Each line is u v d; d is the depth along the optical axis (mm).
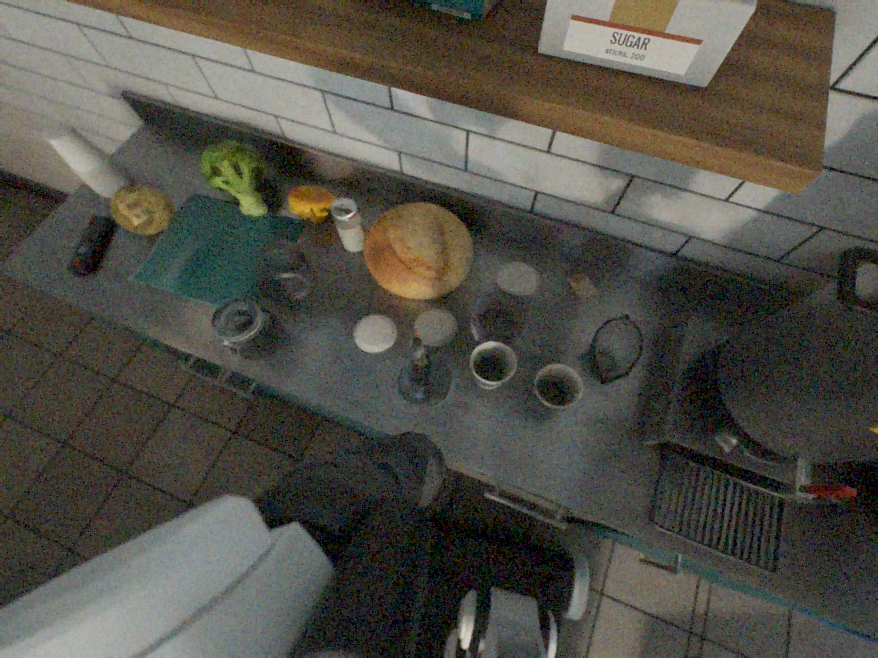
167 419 1695
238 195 937
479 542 1330
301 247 959
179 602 113
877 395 427
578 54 392
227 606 119
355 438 1656
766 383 555
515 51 407
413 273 829
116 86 1055
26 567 1483
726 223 723
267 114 931
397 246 837
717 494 732
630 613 1409
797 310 533
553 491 740
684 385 730
